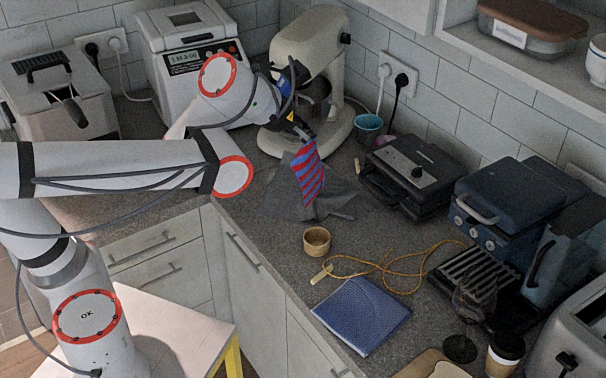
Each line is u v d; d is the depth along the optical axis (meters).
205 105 0.957
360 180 1.462
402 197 1.408
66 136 1.495
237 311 1.920
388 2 1.108
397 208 1.480
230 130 1.781
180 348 1.187
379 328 1.202
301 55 1.467
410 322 1.234
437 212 1.455
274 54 1.492
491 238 1.113
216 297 1.890
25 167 0.744
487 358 1.108
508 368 1.078
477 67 1.418
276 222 1.469
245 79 0.951
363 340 1.179
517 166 1.177
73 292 1.030
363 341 1.177
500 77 1.369
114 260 1.515
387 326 1.207
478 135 1.500
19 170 0.739
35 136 1.454
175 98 1.614
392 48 1.661
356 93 1.897
